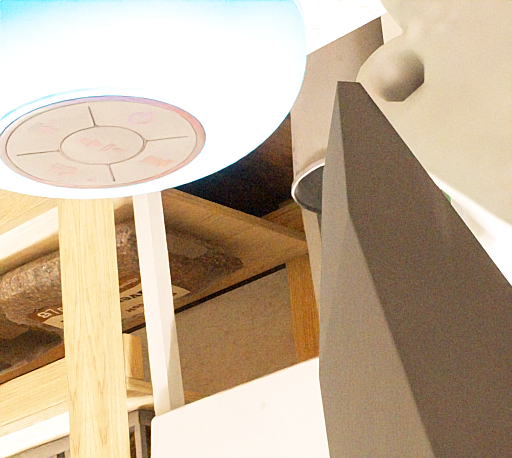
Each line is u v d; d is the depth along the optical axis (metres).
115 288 2.170
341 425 0.090
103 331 2.124
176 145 0.291
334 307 0.089
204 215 2.419
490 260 0.079
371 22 2.023
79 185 0.304
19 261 2.521
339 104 0.093
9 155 0.288
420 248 0.080
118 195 0.315
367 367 0.080
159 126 0.283
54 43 0.258
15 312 2.562
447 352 0.072
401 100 0.140
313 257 2.478
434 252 0.080
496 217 0.125
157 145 0.290
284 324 2.706
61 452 2.316
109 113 0.276
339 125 0.092
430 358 0.072
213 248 2.550
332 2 0.347
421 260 0.079
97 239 2.180
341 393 0.089
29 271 2.488
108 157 0.293
